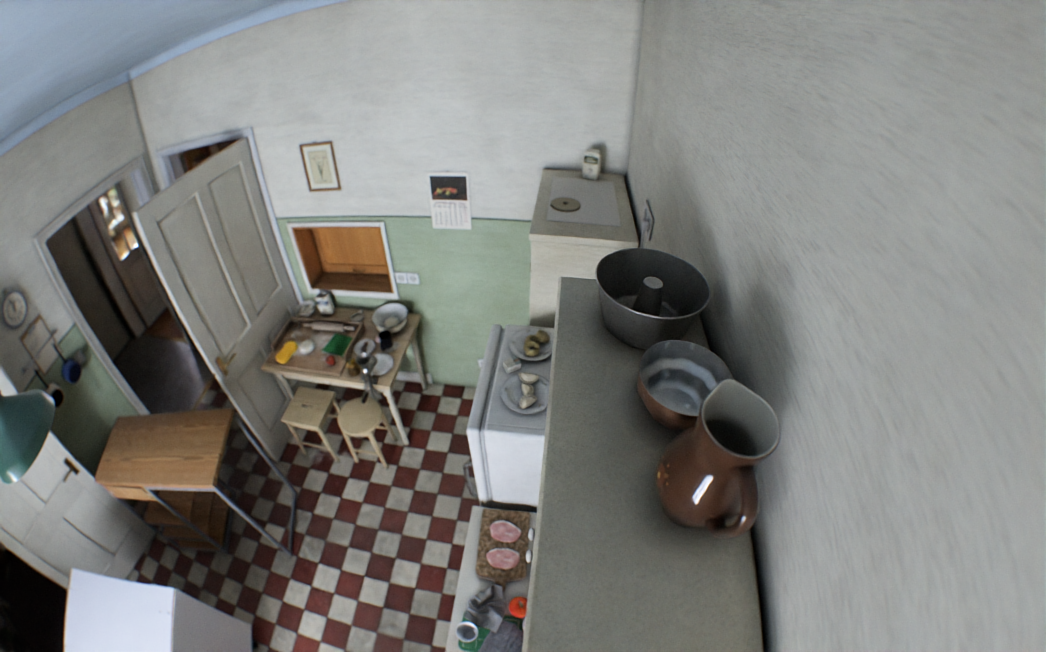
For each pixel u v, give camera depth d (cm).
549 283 175.6
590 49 171.1
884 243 30.0
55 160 127.3
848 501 31.7
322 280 294.3
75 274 271.3
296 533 237.2
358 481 272.6
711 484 42.4
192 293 186.8
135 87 176.7
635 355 75.8
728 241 72.8
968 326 19.1
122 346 354.7
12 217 101.1
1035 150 10.2
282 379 262.7
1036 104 8.7
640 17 156.9
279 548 226.9
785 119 48.4
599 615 42.7
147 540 202.0
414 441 300.8
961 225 19.5
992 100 13.1
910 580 19.8
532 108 194.6
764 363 56.0
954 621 13.1
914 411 24.7
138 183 215.7
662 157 128.8
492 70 182.8
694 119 92.7
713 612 41.7
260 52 173.9
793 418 45.9
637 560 48.0
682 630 40.4
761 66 53.5
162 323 393.3
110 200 296.5
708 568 46.3
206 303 199.0
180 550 208.1
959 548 15.7
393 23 167.4
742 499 36.8
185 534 197.3
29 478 107.5
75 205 153.7
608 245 159.6
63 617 121.8
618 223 168.3
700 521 44.7
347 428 253.8
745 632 38.9
